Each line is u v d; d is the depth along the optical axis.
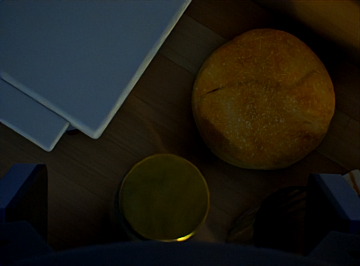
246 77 0.604
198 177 0.538
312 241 0.174
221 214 0.625
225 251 0.051
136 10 0.507
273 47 0.616
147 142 0.628
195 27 0.662
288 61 0.614
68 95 0.484
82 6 0.500
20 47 0.486
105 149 0.620
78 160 0.614
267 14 0.678
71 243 0.597
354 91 0.675
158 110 0.637
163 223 0.526
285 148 0.600
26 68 0.483
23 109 0.479
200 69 0.634
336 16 0.631
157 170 0.534
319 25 0.655
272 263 0.050
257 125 0.598
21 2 0.493
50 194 0.603
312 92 0.611
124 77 0.494
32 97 0.482
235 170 0.637
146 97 0.638
